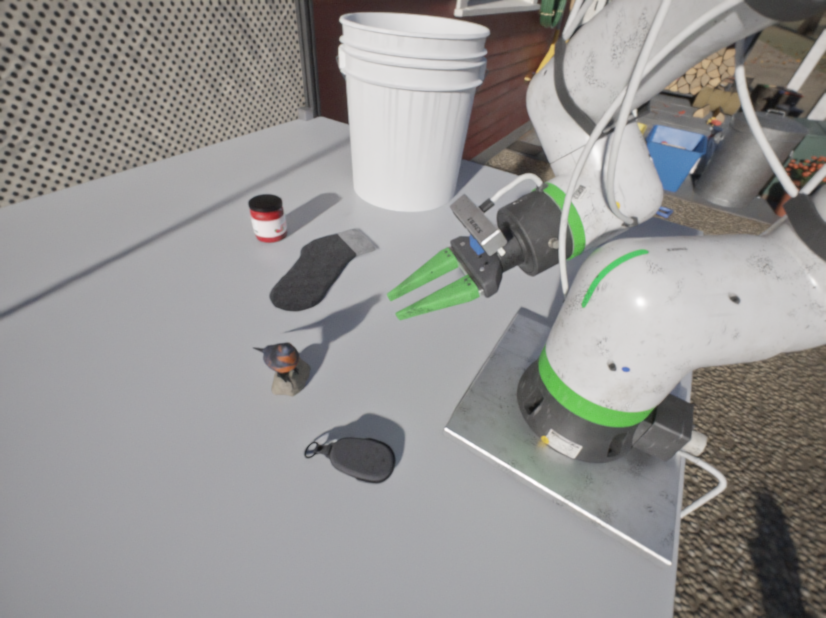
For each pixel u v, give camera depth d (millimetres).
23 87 759
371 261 753
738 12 259
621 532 399
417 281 507
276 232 762
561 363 417
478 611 355
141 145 978
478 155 3166
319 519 403
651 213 469
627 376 365
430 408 513
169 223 803
